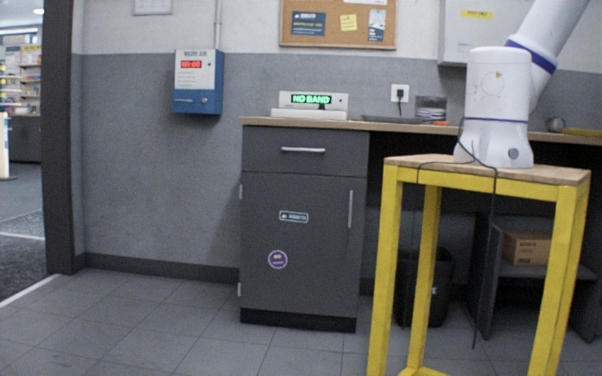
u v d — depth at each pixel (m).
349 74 2.311
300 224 1.928
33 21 7.285
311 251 1.938
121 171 2.541
